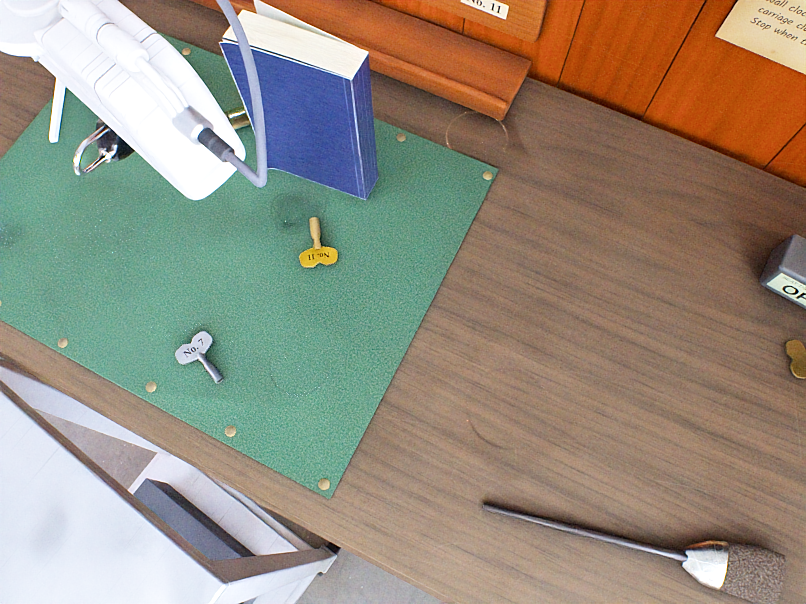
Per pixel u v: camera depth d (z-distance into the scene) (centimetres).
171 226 62.0
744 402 55.6
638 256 60.8
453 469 53.8
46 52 26.1
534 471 53.7
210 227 61.9
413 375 56.8
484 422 55.2
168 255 60.9
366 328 58.1
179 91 23.6
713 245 61.2
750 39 53.6
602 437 54.7
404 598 127.9
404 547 51.6
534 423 55.1
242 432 54.7
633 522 52.1
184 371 56.7
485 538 51.8
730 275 60.1
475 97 64.9
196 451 54.4
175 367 56.8
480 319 58.6
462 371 56.9
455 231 61.6
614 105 68.5
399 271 60.1
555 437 54.7
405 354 57.5
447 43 68.9
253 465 54.0
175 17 72.2
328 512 52.6
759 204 62.9
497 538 51.8
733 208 62.7
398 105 67.4
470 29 68.6
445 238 61.3
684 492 52.9
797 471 53.4
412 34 69.4
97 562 49.6
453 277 60.2
